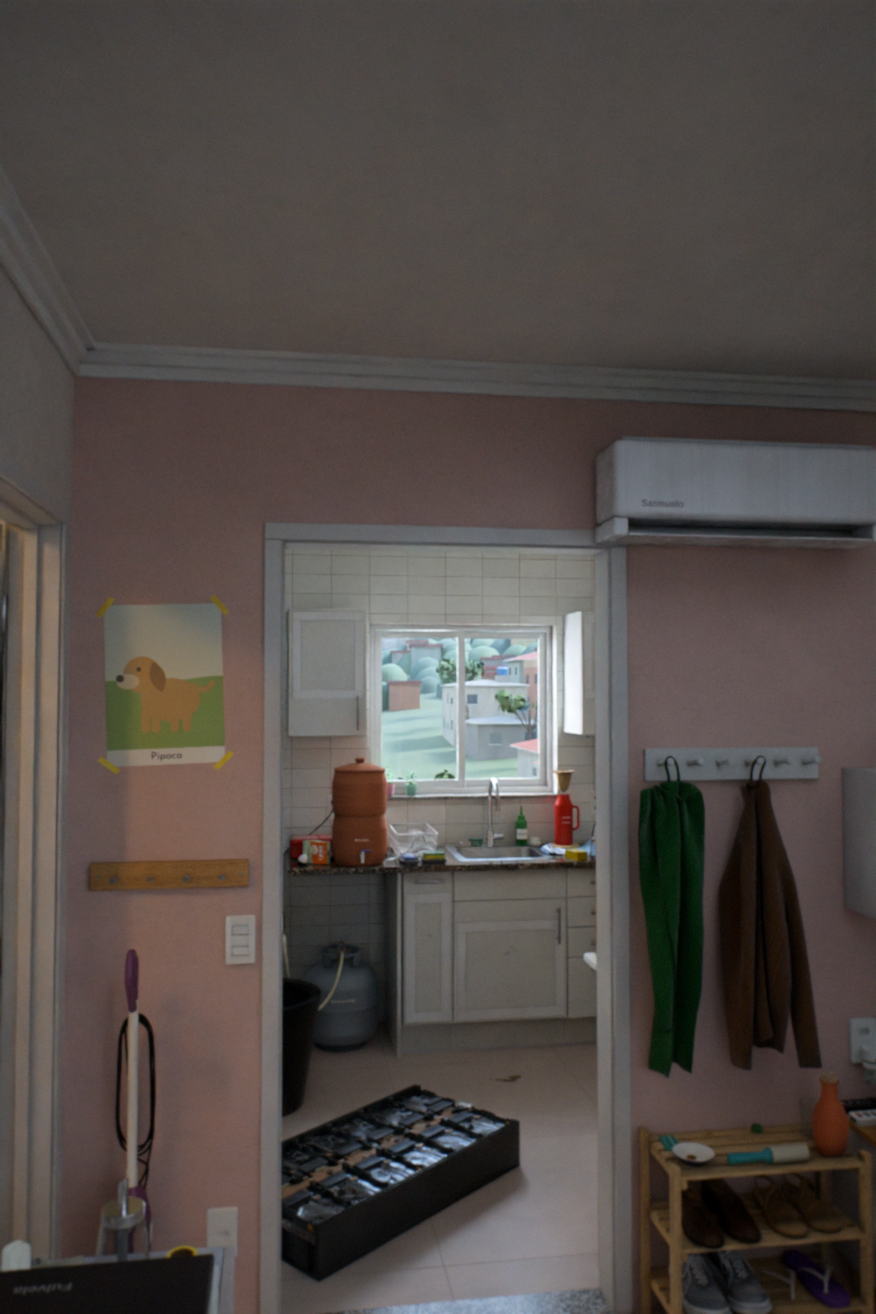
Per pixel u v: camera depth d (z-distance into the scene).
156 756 2.654
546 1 1.318
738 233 1.989
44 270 2.123
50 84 1.499
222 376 2.701
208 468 2.704
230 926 2.657
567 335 2.562
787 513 2.745
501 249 2.061
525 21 1.357
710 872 2.871
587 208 1.885
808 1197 2.782
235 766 2.685
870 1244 2.626
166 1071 2.629
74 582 2.641
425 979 4.714
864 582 2.976
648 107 1.558
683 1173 2.575
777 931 2.715
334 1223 2.977
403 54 1.428
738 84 1.499
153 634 2.665
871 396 2.959
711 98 1.534
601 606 2.912
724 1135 2.797
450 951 4.737
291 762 5.194
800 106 1.556
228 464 2.712
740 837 2.802
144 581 2.668
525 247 2.051
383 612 5.294
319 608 4.926
